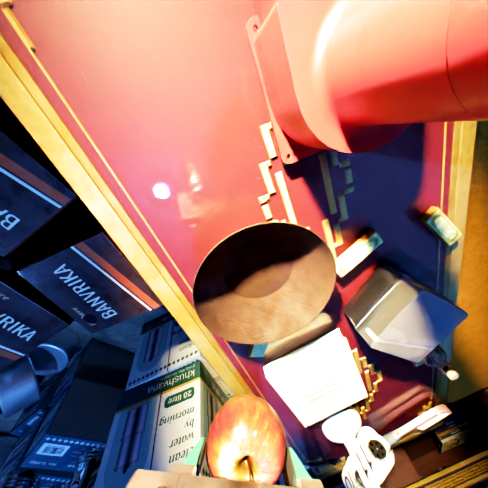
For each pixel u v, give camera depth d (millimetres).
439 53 92
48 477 792
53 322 477
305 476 147
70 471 803
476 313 783
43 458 744
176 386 731
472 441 1408
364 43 125
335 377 441
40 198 363
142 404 716
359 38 129
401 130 201
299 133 214
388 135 201
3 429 1156
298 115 186
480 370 985
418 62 101
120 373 996
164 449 591
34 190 357
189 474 135
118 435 659
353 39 133
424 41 95
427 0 91
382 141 202
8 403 748
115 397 900
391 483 1176
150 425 654
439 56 92
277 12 150
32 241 524
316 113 181
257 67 218
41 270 421
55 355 914
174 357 813
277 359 419
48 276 429
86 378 892
